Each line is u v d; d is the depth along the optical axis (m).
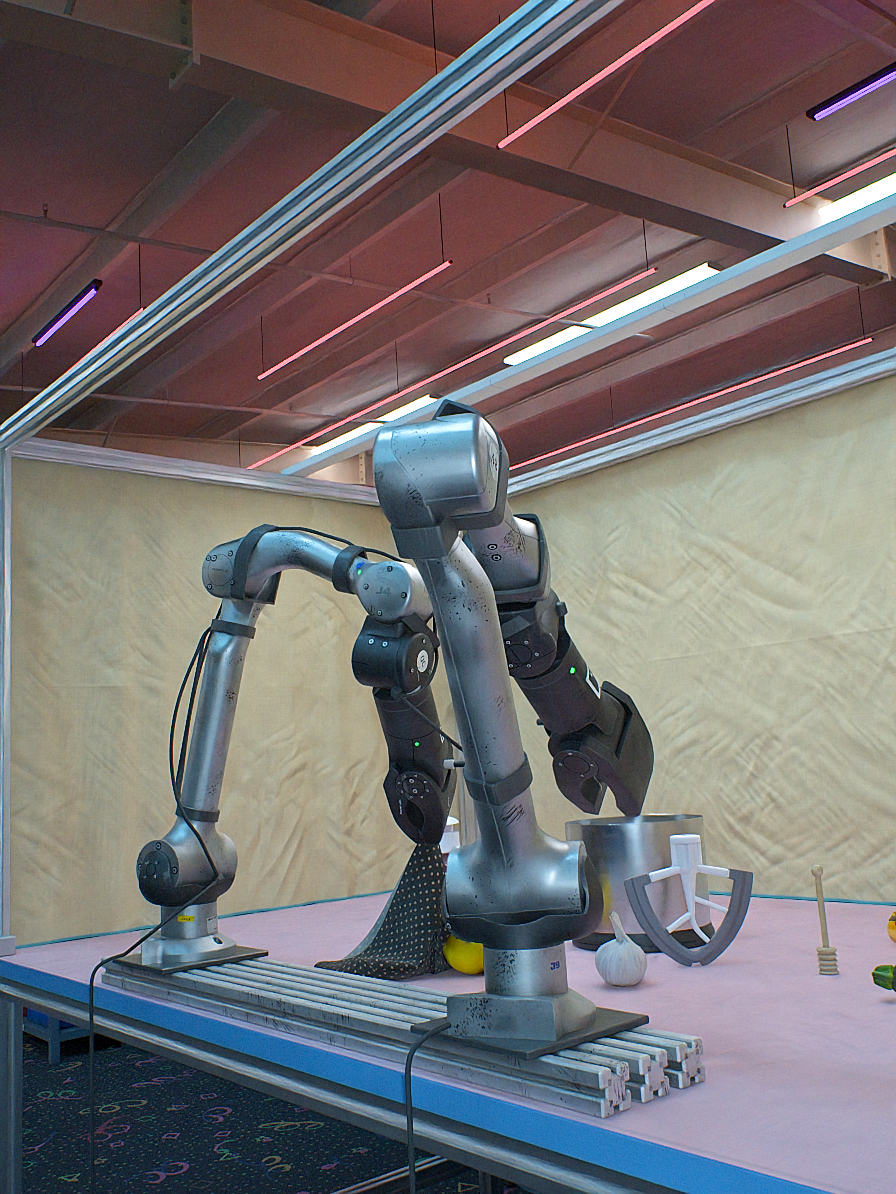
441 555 0.729
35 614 1.768
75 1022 1.382
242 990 1.082
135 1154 2.844
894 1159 0.626
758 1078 0.794
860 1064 0.814
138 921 1.807
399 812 1.264
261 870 1.964
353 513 2.220
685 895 1.233
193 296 1.226
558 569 2.138
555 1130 0.739
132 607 1.881
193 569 1.969
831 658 1.683
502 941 0.840
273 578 1.311
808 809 1.702
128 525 1.898
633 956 1.126
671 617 1.925
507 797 0.810
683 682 1.900
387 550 2.265
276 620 2.060
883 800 1.608
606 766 1.030
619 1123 0.714
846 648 1.663
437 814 1.254
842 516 1.683
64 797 1.755
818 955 1.143
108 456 1.861
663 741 1.924
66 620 1.801
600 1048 0.785
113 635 1.847
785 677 1.746
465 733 0.802
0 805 1.659
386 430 0.730
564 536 2.132
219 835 1.325
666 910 1.329
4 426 1.690
